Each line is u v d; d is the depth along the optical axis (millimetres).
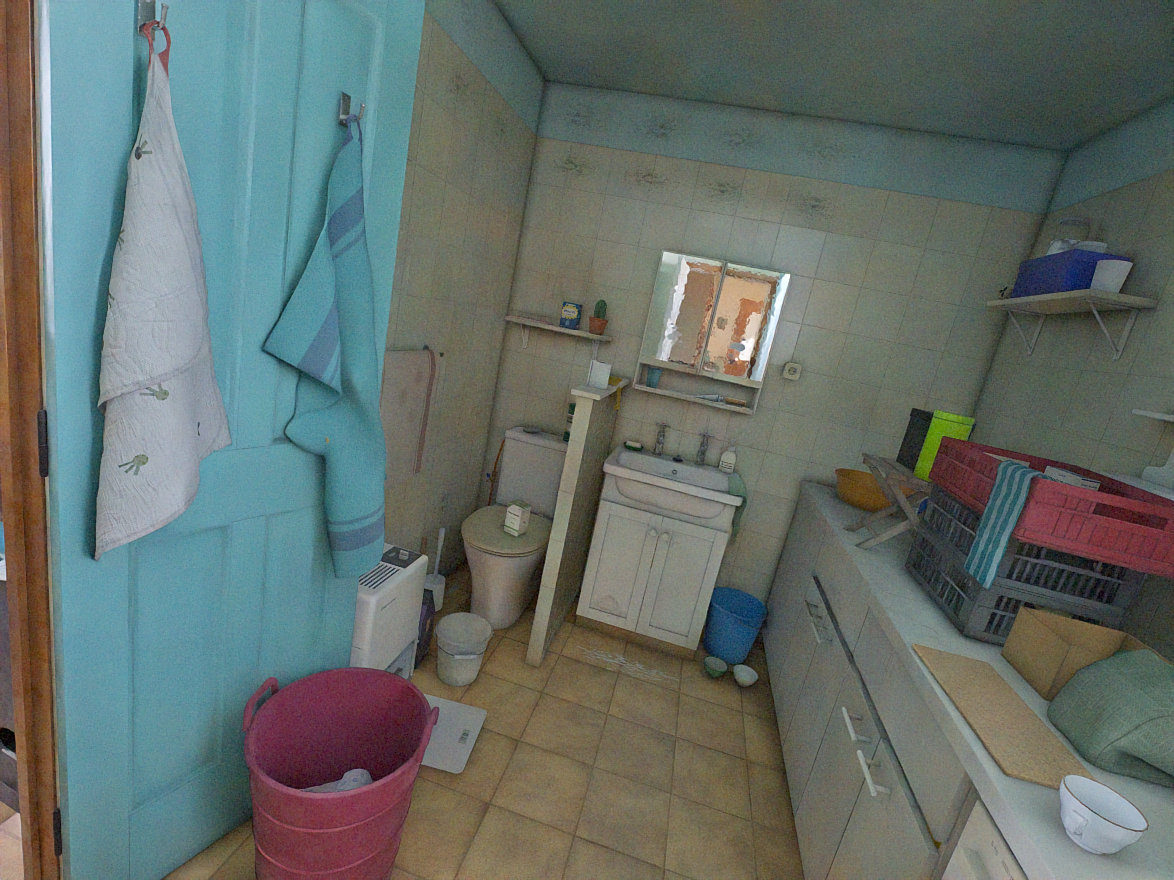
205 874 1262
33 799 1046
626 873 1466
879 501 2188
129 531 881
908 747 1098
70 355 840
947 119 2072
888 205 2289
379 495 1263
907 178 2261
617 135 2472
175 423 896
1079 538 1063
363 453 1238
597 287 2609
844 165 2301
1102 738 894
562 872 1435
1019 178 2178
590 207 2549
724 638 2491
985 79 1753
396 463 1816
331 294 1108
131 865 1157
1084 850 721
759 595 2713
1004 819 776
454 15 1694
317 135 1075
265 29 941
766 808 1766
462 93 1837
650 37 1925
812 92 2082
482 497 2943
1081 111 1819
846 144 2286
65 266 806
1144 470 1403
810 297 2418
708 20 1747
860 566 1596
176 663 1129
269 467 1178
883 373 2410
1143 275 1582
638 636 2517
